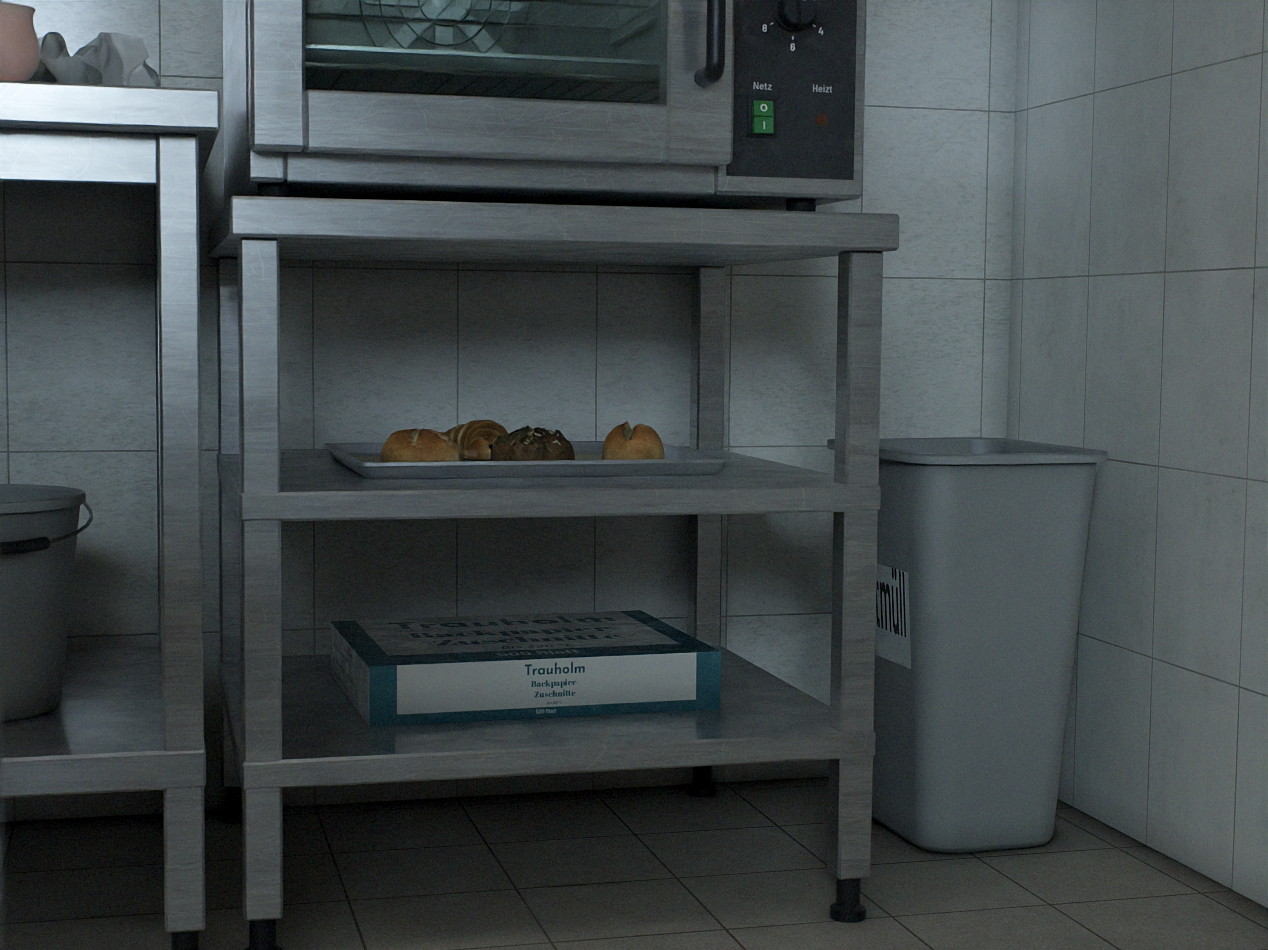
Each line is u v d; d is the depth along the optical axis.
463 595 2.636
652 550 2.702
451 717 2.124
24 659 2.014
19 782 1.851
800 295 2.728
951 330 2.794
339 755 1.961
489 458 2.292
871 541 2.086
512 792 2.678
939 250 2.778
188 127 1.806
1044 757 2.406
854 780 2.104
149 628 2.529
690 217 1.982
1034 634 2.376
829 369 2.749
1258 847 2.198
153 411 2.508
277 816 1.941
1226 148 2.247
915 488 2.334
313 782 1.946
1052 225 2.679
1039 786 2.410
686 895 2.213
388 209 1.900
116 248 2.479
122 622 2.520
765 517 2.742
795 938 2.061
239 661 2.492
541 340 2.635
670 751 2.043
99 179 1.836
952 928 2.100
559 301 2.637
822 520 2.765
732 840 2.452
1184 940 2.067
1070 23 2.621
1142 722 2.451
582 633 2.330
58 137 1.823
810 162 2.074
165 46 2.474
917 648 2.365
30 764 1.852
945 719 2.359
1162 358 2.393
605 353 2.661
